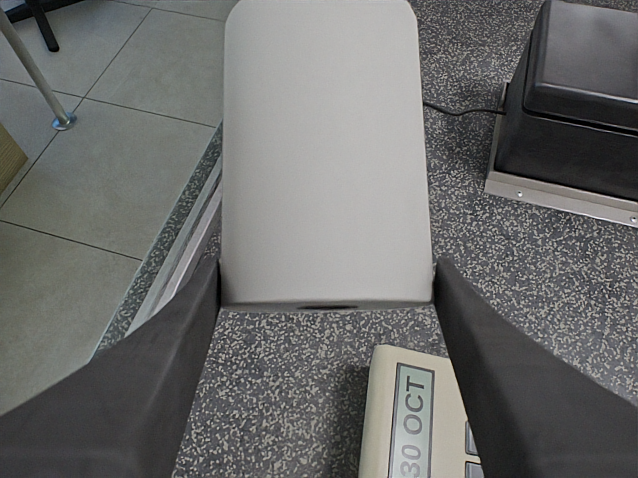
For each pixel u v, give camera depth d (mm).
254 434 435
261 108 118
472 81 655
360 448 427
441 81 656
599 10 509
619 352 465
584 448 72
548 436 74
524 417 78
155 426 82
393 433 370
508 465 78
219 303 131
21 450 73
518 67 576
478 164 583
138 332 99
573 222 540
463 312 105
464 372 102
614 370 457
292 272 108
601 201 544
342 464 421
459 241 531
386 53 121
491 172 558
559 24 499
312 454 425
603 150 493
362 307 138
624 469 69
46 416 79
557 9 511
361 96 116
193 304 109
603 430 75
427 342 474
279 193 112
